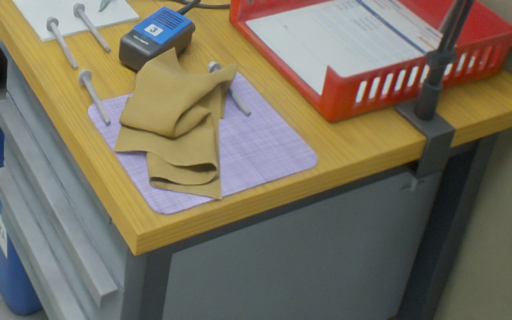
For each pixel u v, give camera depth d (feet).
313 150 3.578
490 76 4.169
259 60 4.075
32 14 4.161
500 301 4.507
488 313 4.588
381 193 4.209
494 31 4.196
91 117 3.585
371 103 3.797
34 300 5.963
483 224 4.532
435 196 4.797
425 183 4.362
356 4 4.556
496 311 4.539
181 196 3.260
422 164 3.767
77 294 4.065
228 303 4.000
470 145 4.157
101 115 3.577
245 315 4.113
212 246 3.746
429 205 4.478
